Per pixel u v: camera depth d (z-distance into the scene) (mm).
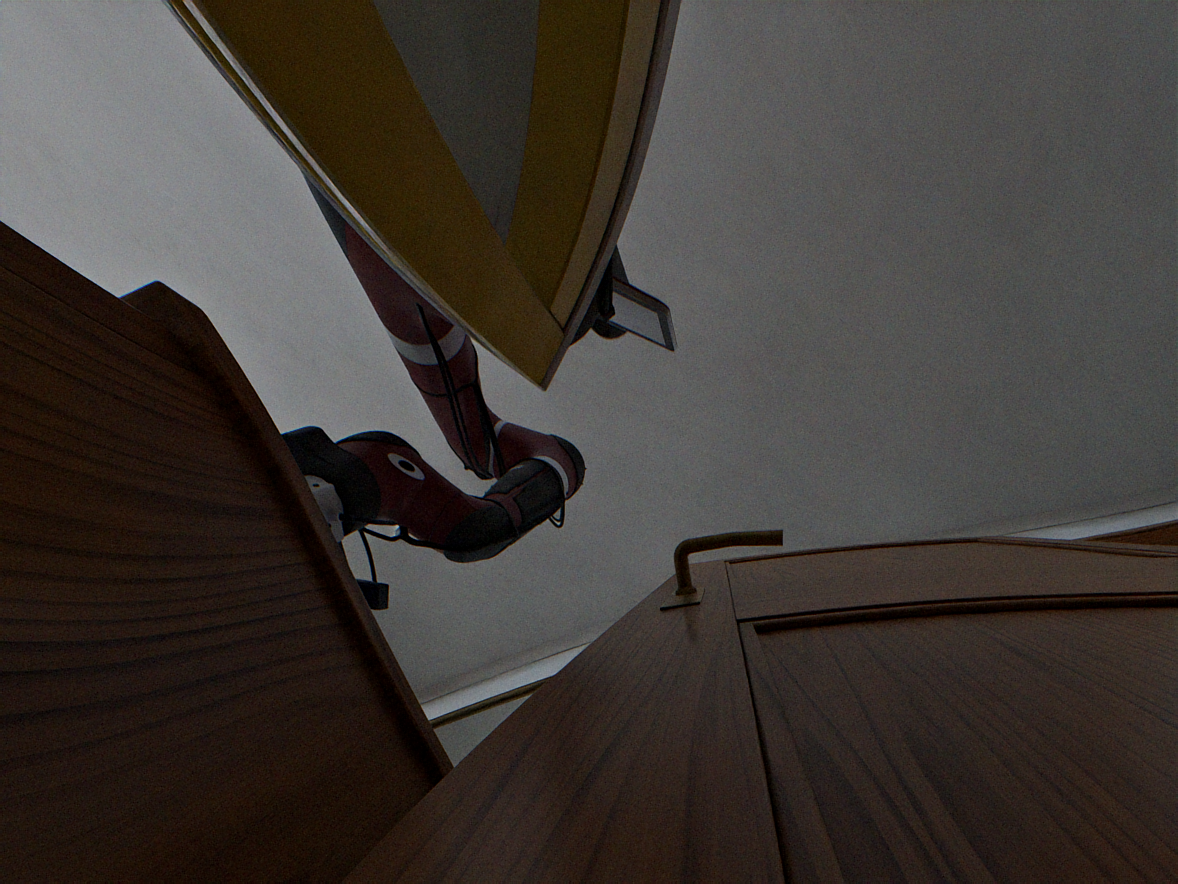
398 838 135
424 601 2052
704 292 1443
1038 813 120
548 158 225
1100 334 1476
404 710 405
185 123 1315
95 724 191
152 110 1315
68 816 177
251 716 270
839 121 1255
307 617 321
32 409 199
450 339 556
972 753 153
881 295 1438
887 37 1206
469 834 130
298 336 1494
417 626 2113
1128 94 1261
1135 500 1749
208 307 1469
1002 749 153
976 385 1574
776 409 1654
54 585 188
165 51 1276
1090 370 1528
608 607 2090
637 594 2060
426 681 2263
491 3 227
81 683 189
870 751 162
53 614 186
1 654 171
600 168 228
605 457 1752
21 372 201
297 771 299
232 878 244
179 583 233
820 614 359
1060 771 137
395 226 156
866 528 1893
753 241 1370
